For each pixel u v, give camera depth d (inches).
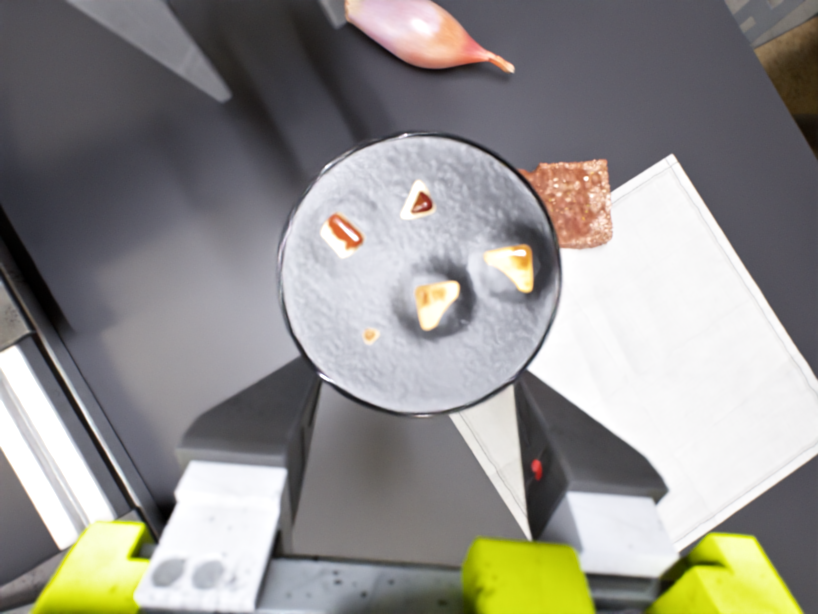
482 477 12.76
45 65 12.47
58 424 10.63
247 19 12.85
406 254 5.10
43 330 11.74
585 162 12.39
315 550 12.42
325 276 5.08
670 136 13.46
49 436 10.61
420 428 12.71
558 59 13.35
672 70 13.54
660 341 13.18
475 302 5.14
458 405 5.19
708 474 13.12
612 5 13.51
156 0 4.14
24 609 9.89
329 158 12.84
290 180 12.75
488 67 13.21
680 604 3.84
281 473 3.95
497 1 13.30
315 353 5.11
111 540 3.85
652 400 13.09
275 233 12.67
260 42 12.84
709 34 13.66
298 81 12.87
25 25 12.48
